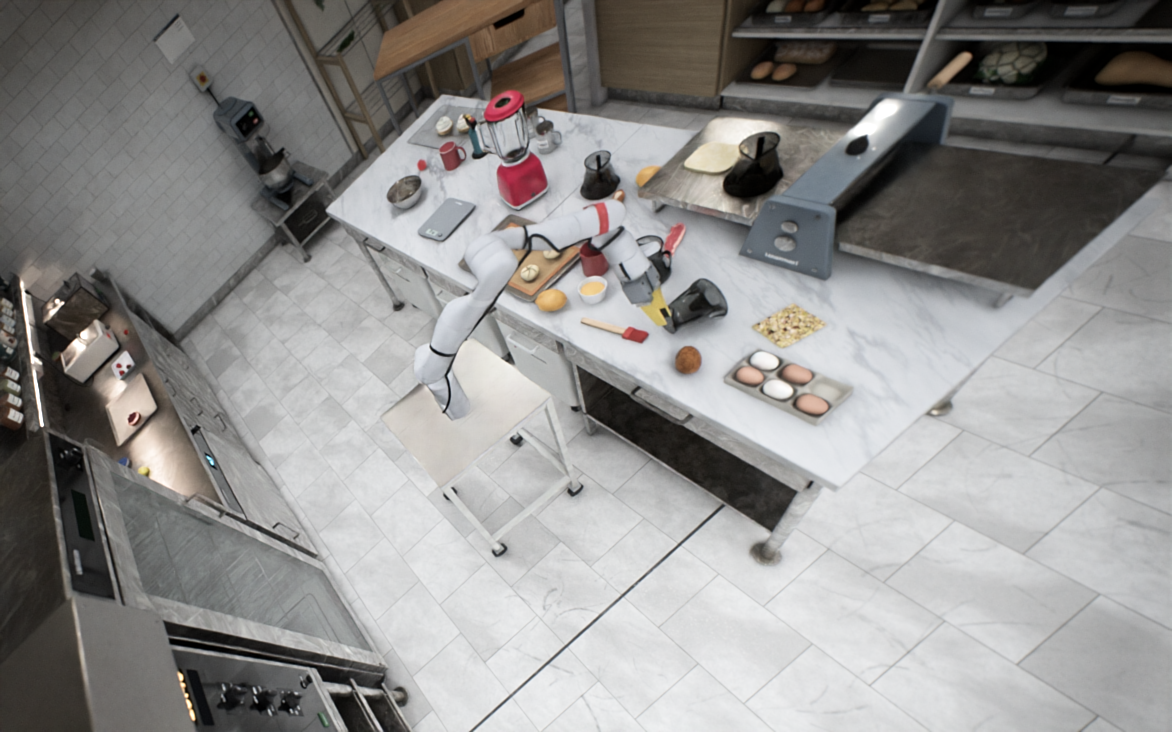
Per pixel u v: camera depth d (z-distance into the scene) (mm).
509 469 2376
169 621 1144
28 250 3557
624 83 3005
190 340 4475
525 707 1894
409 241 2204
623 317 1513
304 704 1373
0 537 1182
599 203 1113
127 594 1095
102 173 3514
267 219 4219
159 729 804
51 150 3298
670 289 1479
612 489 2103
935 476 1626
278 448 3244
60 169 3381
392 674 2201
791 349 1242
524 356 2233
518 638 2017
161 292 4211
